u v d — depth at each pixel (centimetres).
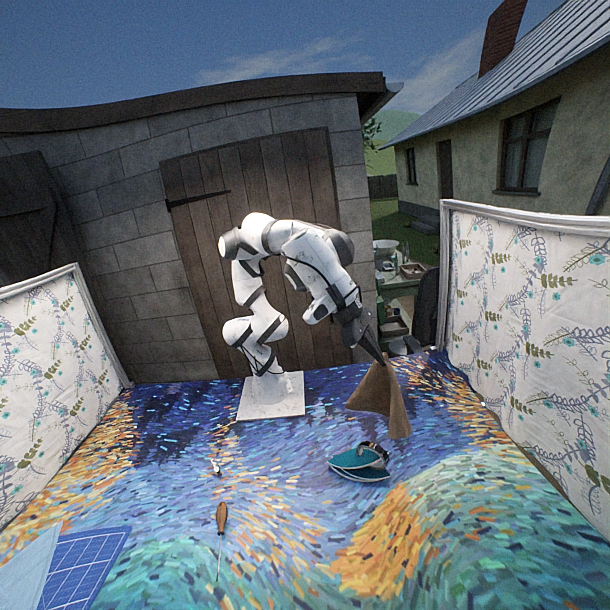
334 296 54.8
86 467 91.7
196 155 149.6
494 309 83.8
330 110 140.1
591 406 54.8
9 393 81.7
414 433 88.8
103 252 176.4
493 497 64.4
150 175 156.2
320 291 56.3
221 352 200.6
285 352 198.2
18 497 81.6
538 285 62.9
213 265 175.4
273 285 179.1
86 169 154.5
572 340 55.9
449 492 67.4
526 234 64.0
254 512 71.6
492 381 86.6
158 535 68.2
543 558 55.1
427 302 187.4
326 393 117.0
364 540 60.8
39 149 150.4
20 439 82.7
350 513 67.6
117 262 179.0
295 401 113.5
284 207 160.4
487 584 52.4
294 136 144.6
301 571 57.2
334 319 186.8
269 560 59.9
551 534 58.0
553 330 59.3
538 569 54.0
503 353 79.9
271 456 90.5
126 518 73.4
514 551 55.9
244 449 94.7
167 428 107.8
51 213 149.1
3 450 78.6
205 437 101.8
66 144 148.8
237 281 102.9
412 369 120.6
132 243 173.5
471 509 62.8
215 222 164.9
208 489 80.0
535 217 56.2
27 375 87.8
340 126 143.4
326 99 137.8
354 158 150.0
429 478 72.3
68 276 110.9
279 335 103.9
